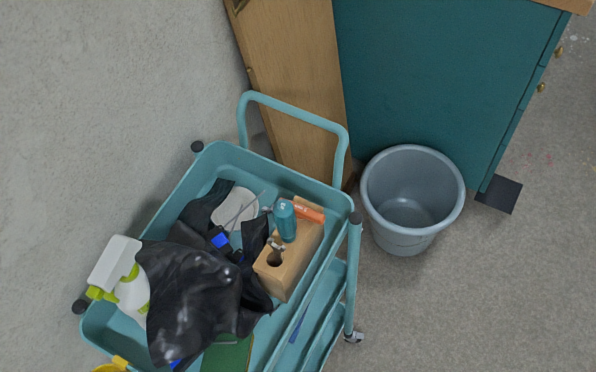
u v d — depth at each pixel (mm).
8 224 678
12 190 661
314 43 1214
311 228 837
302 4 1105
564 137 1856
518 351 1528
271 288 863
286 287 845
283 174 960
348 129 1750
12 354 787
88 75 699
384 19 1288
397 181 1699
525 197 1758
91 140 754
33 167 677
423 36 1270
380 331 1583
